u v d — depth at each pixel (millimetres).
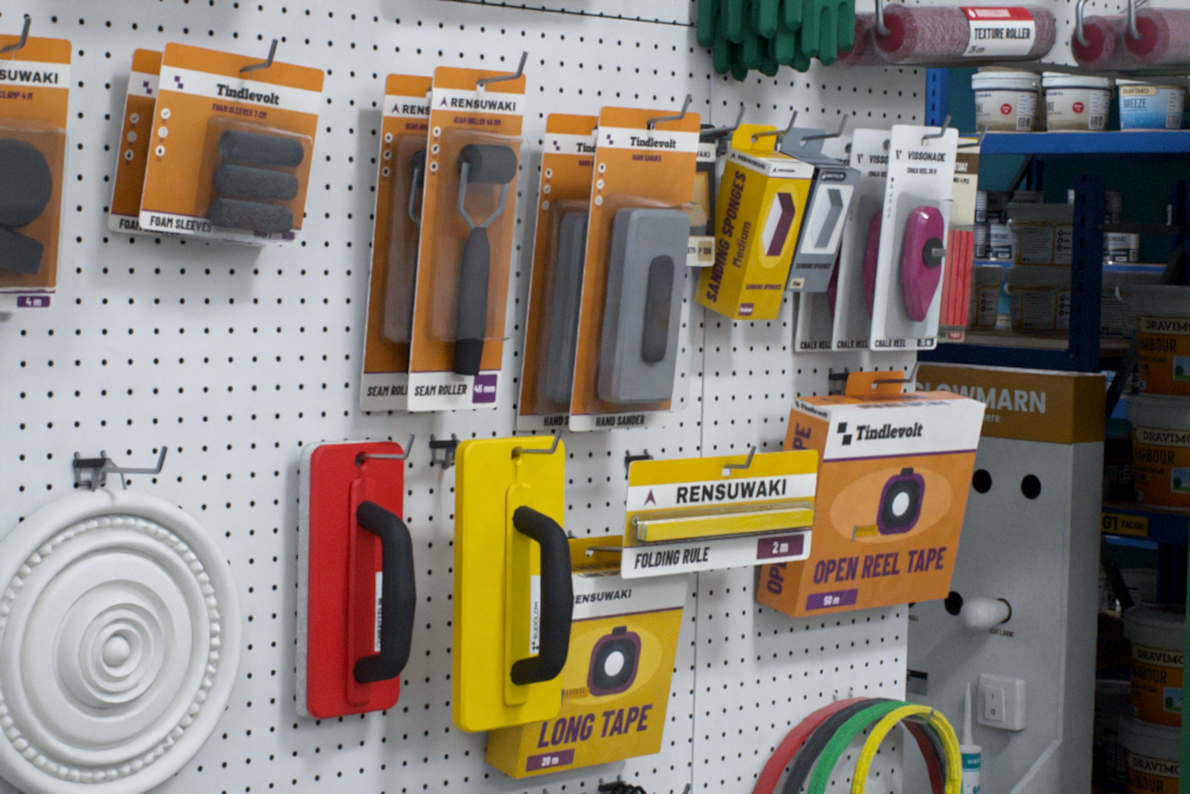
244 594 2144
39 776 1970
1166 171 8568
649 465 2298
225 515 2125
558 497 2249
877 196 2576
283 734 2183
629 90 2422
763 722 2615
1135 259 8004
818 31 2418
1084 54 2656
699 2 2458
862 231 2569
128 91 2007
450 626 2308
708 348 2522
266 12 2121
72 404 2015
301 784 2200
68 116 1995
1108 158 8628
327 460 2147
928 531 2666
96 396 2030
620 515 2451
